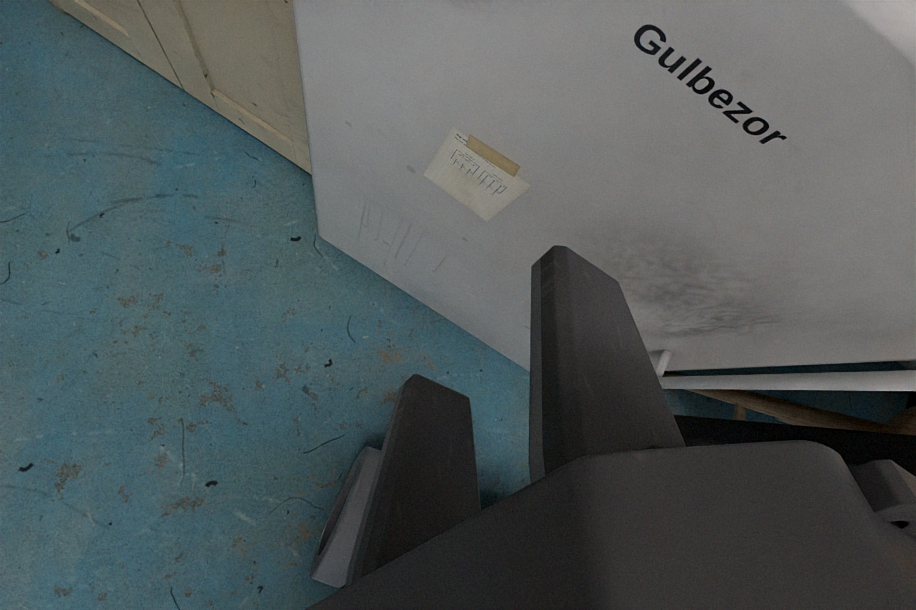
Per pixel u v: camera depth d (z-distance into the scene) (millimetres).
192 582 781
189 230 873
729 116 242
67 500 758
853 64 194
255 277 888
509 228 469
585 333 86
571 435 68
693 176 289
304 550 831
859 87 200
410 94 365
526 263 518
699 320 431
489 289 650
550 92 291
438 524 111
